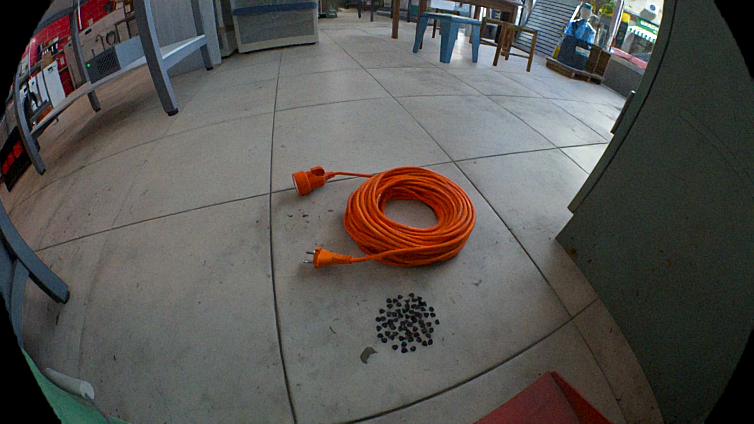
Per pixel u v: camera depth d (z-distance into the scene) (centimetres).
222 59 141.3
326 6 367.2
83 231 33.7
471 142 62.3
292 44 152.3
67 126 88.4
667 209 19.5
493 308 31.2
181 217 39.7
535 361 25.5
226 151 55.4
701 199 14.4
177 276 31.2
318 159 53.6
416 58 130.0
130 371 19.2
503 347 27.2
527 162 57.7
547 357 25.7
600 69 165.7
